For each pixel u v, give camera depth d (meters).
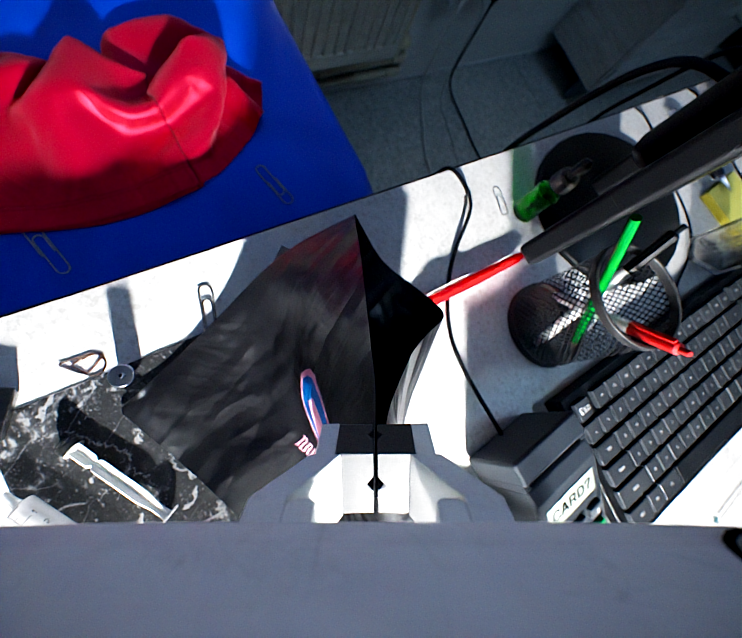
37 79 0.309
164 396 0.248
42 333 0.242
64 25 0.362
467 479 0.083
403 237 0.343
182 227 0.350
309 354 0.208
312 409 0.215
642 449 0.343
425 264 0.343
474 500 0.076
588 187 0.416
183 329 0.268
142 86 0.359
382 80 1.434
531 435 0.281
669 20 1.392
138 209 0.341
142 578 0.052
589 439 0.328
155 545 0.057
